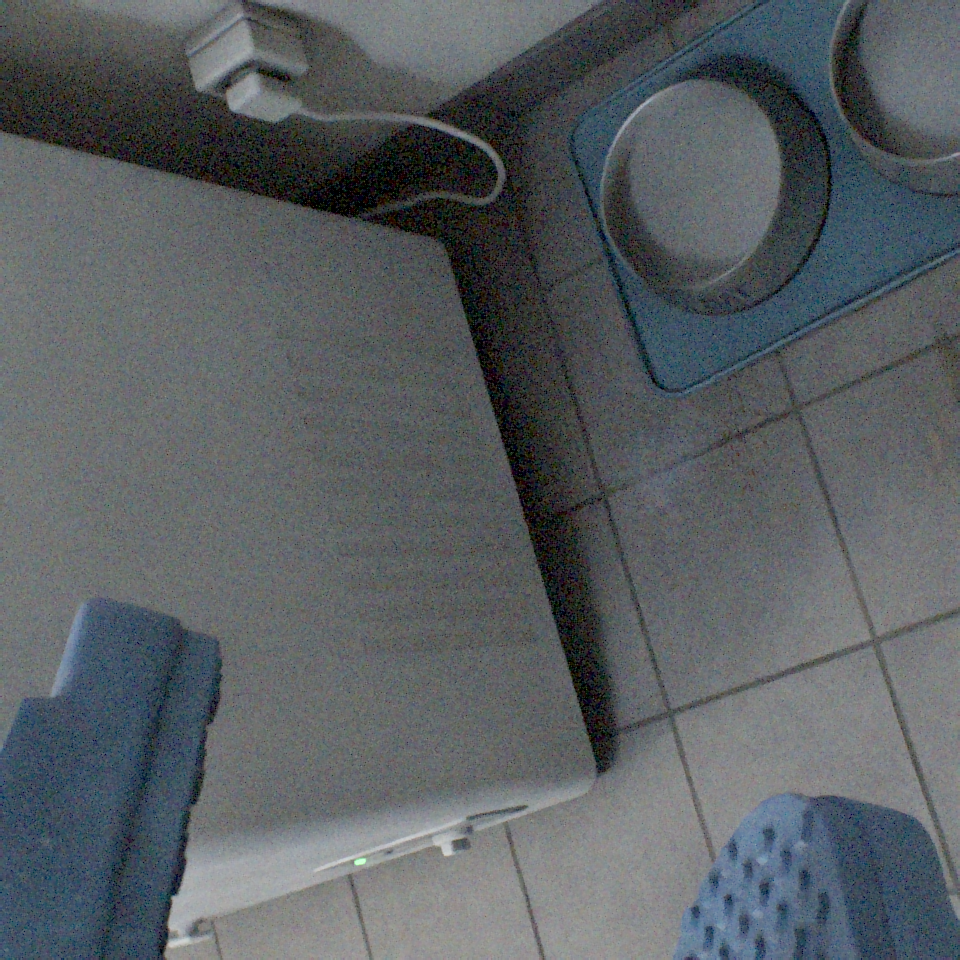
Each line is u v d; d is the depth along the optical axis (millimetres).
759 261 1393
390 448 1415
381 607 1329
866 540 1382
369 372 1429
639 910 1497
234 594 1210
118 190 1271
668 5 1475
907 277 1357
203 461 1235
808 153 1391
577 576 1546
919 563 1355
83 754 114
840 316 1395
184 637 130
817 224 1403
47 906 103
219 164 1544
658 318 1499
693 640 1473
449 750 1332
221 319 1308
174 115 1440
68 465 1133
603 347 1537
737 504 1452
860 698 1381
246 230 1372
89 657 123
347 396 1393
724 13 1474
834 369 1403
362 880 1684
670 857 1480
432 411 1479
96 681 120
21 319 1148
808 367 1417
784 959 136
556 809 1552
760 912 143
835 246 1402
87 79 1350
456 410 1508
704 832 1462
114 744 116
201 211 1337
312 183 1632
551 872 1553
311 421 1346
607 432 1531
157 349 1241
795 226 1390
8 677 1034
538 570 1519
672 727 1483
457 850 1398
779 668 1425
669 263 1485
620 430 1523
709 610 1465
